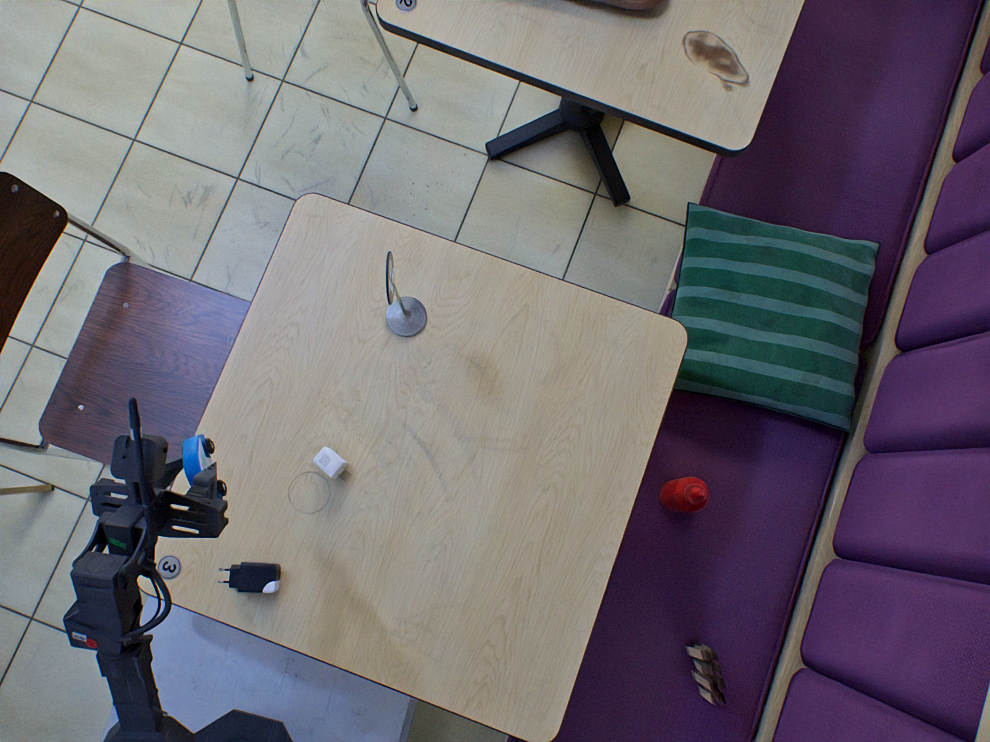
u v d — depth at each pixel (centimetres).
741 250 155.3
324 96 221.4
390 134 219.4
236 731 135.9
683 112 140.8
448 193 216.5
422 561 127.7
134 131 219.7
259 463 130.4
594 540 128.2
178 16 225.5
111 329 164.2
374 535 128.4
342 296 135.2
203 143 219.1
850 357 153.3
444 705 124.0
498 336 134.0
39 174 217.6
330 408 131.9
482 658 125.2
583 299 135.0
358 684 138.0
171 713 137.3
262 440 131.0
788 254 153.6
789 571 156.0
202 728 136.0
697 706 150.4
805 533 157.2
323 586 127.1
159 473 86.7
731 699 151.1
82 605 83.2
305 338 134.0
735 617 153.6
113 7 226.0
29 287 146.4
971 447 127.6
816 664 144.0
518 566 127.5
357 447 130.8
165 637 139.4
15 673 195.6
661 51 142.8
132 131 219.7
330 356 133.4
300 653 125.4
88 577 81.3
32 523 201.7
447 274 135.8
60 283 212.3
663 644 152.4
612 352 133.5
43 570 199.7
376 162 218.1
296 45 224.0
